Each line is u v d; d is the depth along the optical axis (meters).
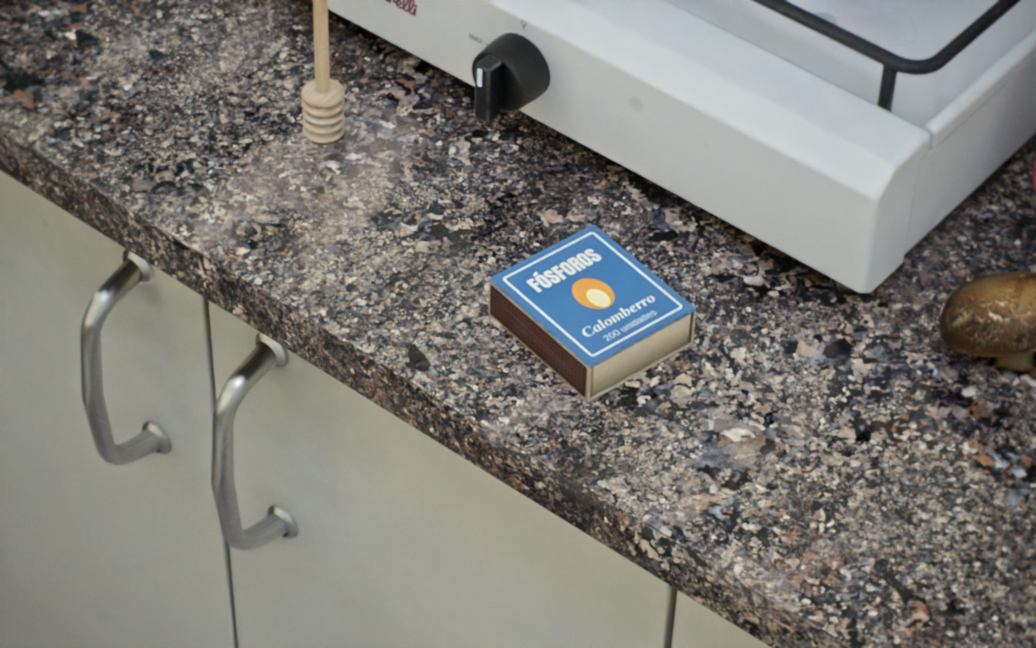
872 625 1.056
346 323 1.176
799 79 1.167
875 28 1.212
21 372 1.490
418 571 1.319
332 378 1.272
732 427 1.134
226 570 1.458
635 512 1.098
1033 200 1.246
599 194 1.242
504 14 1.222
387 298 1.188
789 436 1.131
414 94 1.293
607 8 1.202
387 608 1.361
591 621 1.240
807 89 1.162
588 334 1.142
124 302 1.366
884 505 1.103
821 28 1.160
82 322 1.325
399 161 1.257
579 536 1.206
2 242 1.419
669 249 1.215
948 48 1.148
